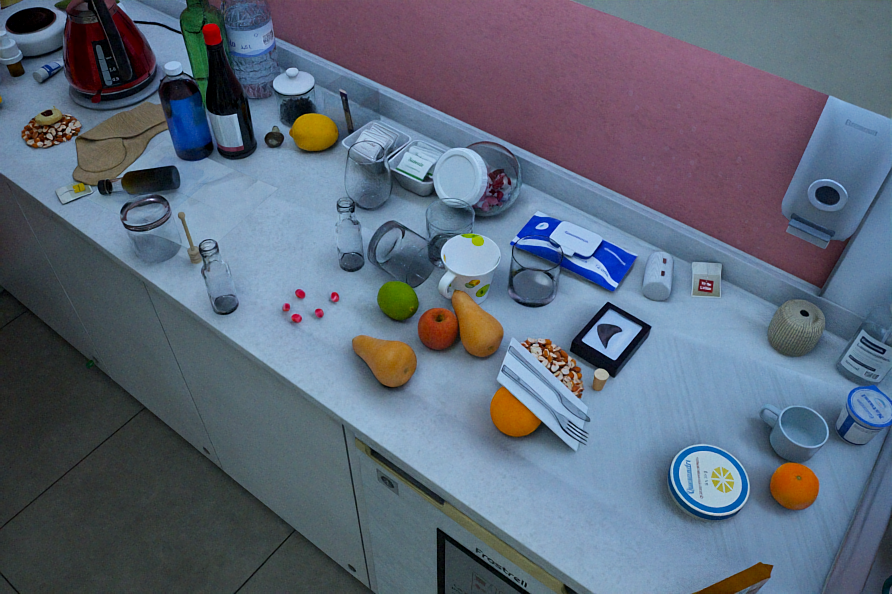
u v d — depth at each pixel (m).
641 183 1.292
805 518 0.999
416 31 1.401
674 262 1.315
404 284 1.191
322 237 1.343
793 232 1.053
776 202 1.150
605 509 1.006
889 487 1.028
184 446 2.051
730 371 1.161
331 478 1.372
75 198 1.399
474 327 1.128
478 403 1.116
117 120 1.540
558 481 1.033
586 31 1.176
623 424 1.095
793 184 1.002
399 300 1.174
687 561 0.959
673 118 1.174
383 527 1.319
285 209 1.391
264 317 1.219
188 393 1.642
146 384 1.847
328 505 1.493
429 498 1.099
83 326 1.897
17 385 2.173
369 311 1.230
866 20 0.618
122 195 1.411
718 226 1.246
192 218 1.371
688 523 0.994
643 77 1.163
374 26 1.462
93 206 1.390
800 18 0.651
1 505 1.922
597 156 1.316
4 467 1.995
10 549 1.845
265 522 1.910
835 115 0.898
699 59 1.086
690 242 1.280
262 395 1.327
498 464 1.049
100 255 1.430
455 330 1.155
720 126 1.131
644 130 1.222
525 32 1.249
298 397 1.218
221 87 1.373
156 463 2.015
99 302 1.651
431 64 1.430
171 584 1.799
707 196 1.223
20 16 1.733
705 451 1.039
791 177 1.108
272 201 1.405
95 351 1.993
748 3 0.672
